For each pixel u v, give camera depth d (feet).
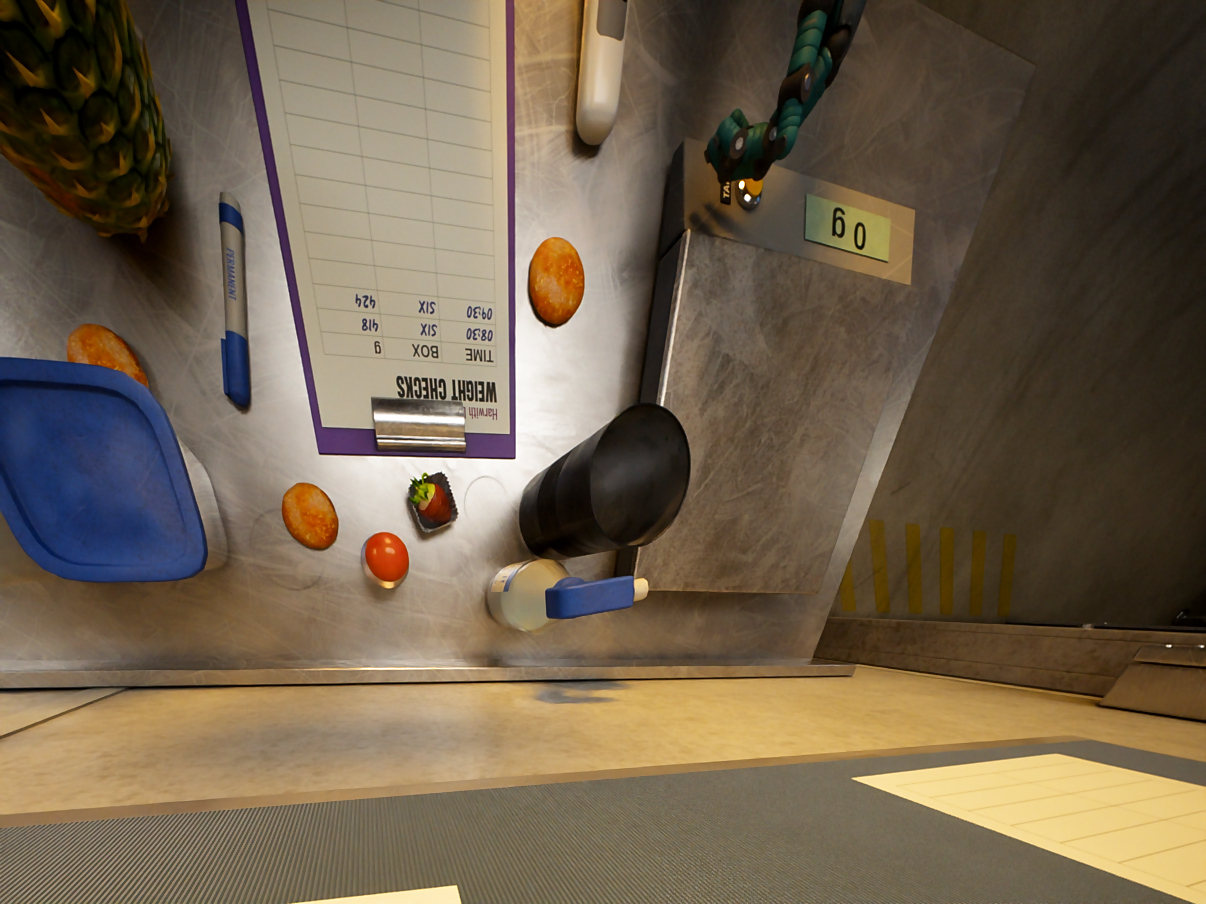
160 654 1.625
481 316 1.405
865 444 1.739
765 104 1.355
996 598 6.363
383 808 0.517
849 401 1.646
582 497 1.220
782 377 1.548
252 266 1.241
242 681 1.514
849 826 0.511
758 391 1.549
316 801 0.540
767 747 1.050
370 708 1.293
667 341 1.423
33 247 1.131
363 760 0.882
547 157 1.289
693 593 2.065
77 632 1.530
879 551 5.473
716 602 2.118
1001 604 6.442
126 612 1.540
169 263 1.200
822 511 1.826
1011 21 3.479
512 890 0.378
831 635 2.942
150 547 1.167
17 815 0.484
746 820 0.517
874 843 0.475
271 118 1.124
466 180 1.260
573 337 1.501
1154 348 5.141
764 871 0.417
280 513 1.521
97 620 1.529
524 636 1.951
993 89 1.480
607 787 0.597
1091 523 6.159
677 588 1.820
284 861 0.408
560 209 1.347
